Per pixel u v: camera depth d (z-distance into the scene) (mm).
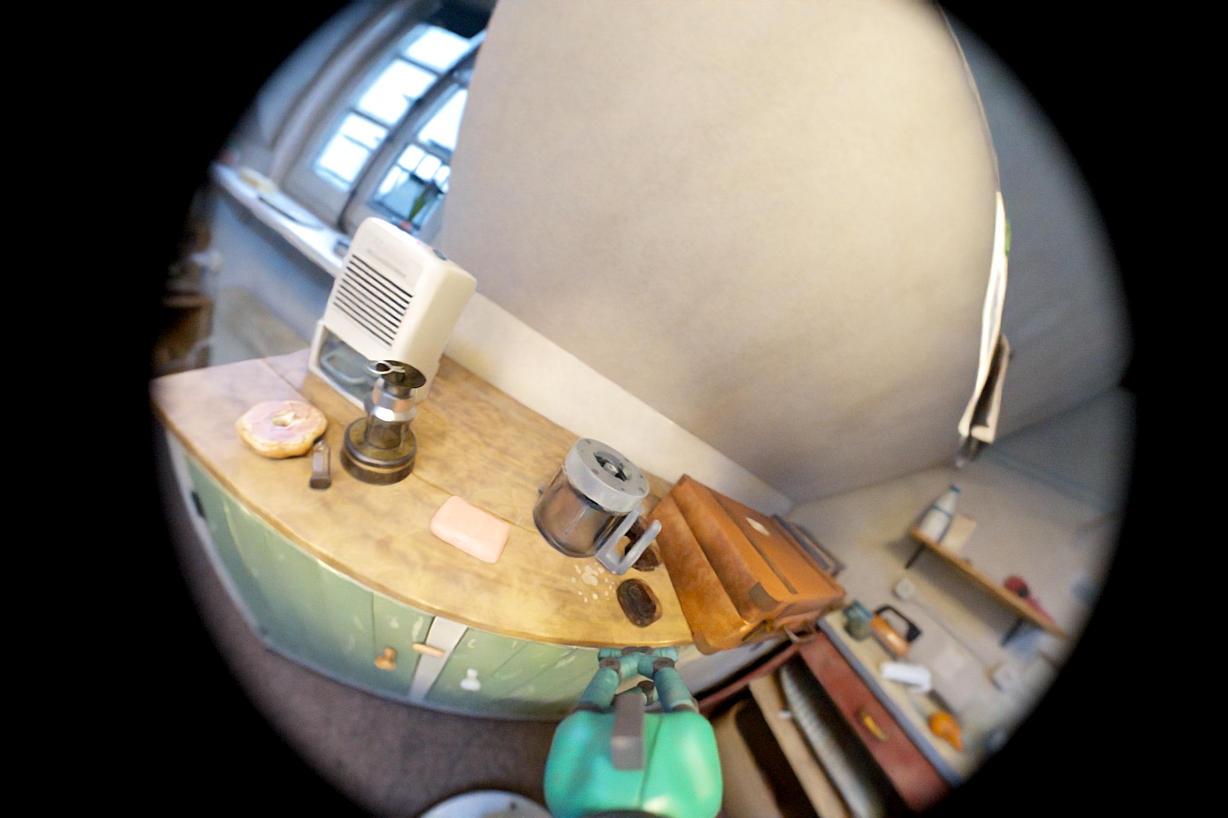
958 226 182
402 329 220
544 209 367
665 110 218
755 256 371
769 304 436
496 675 231
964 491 529
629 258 428
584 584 275
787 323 456
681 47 143
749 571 282
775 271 381
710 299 462
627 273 454
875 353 436
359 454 161
